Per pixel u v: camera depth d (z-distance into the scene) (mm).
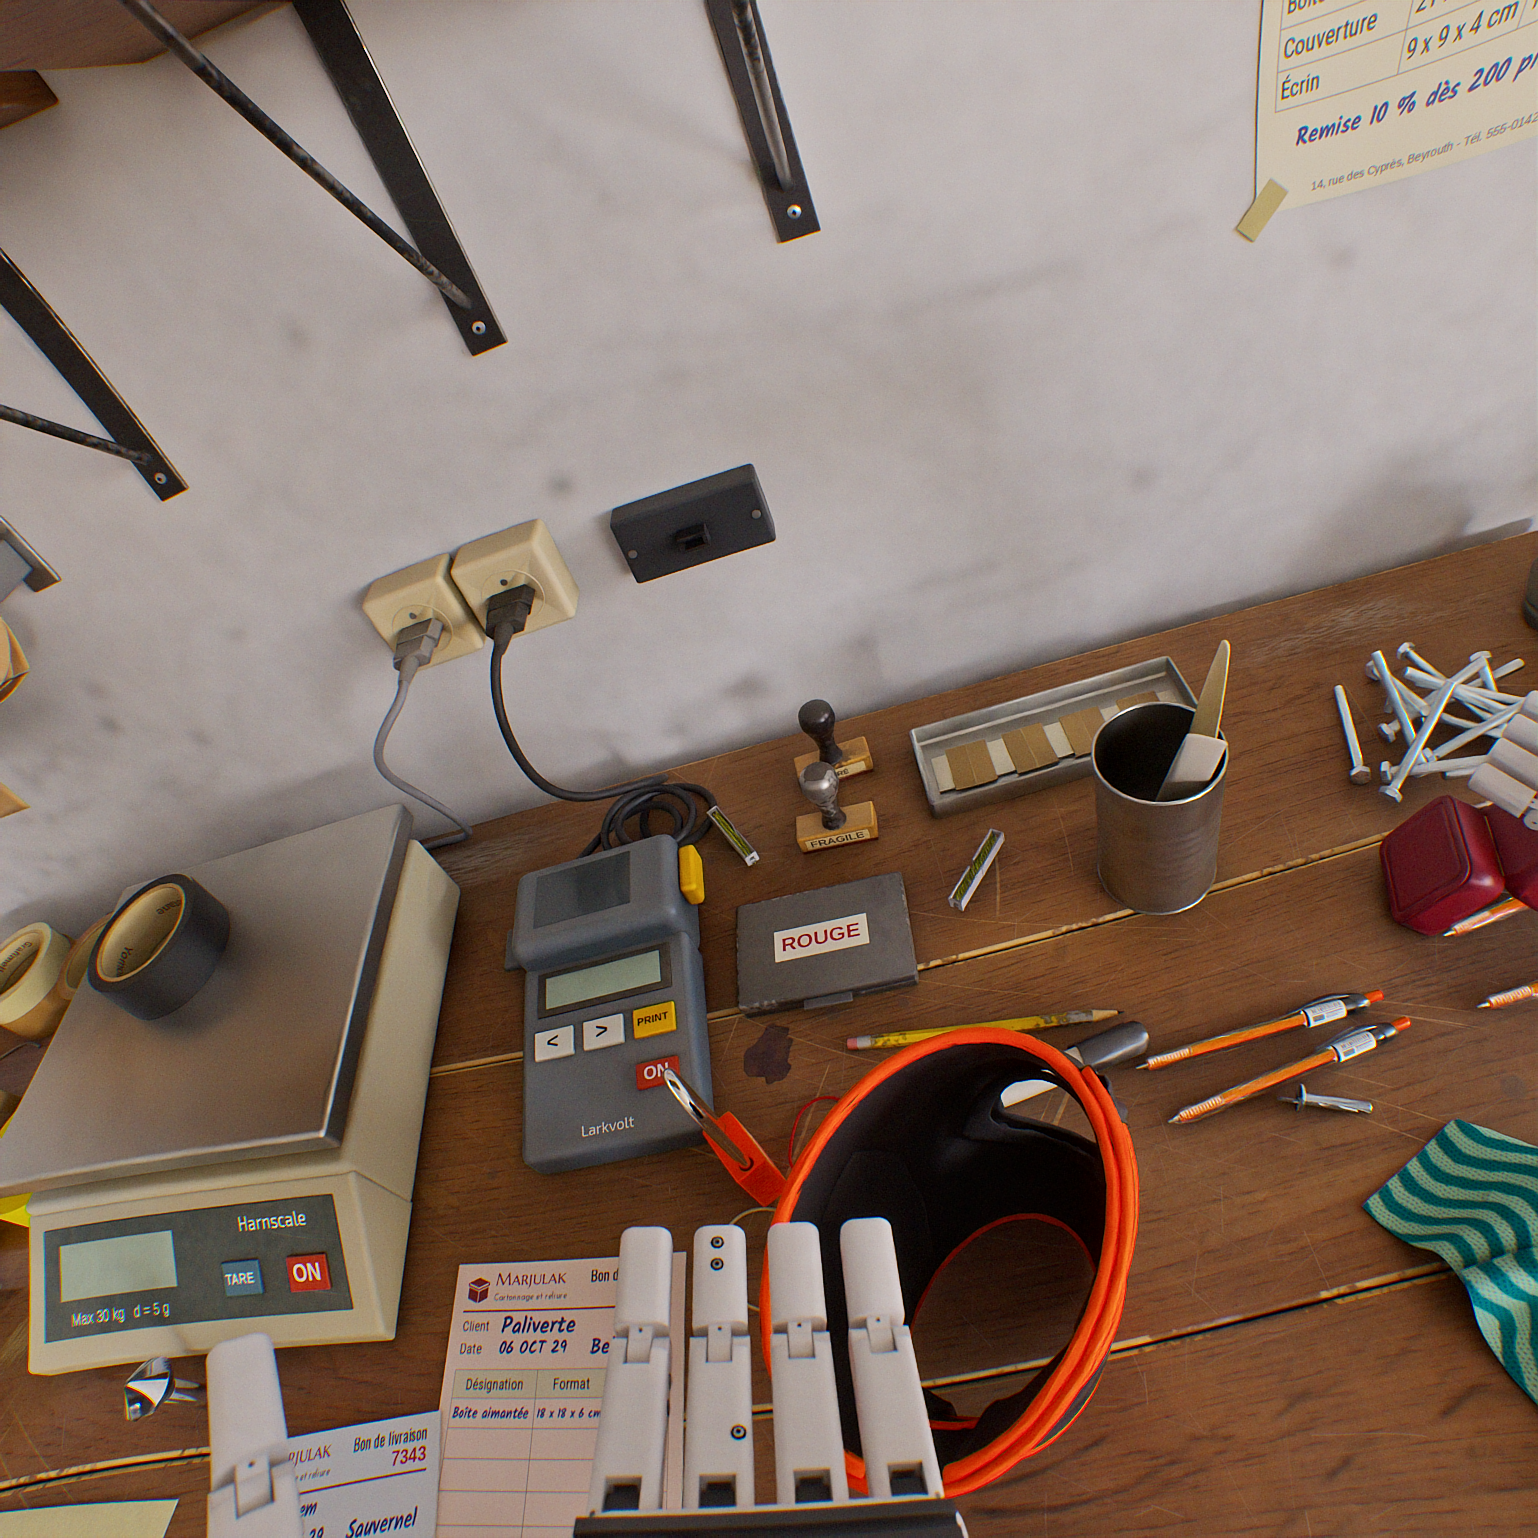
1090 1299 243
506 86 408
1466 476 615
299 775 733
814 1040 535
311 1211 475
